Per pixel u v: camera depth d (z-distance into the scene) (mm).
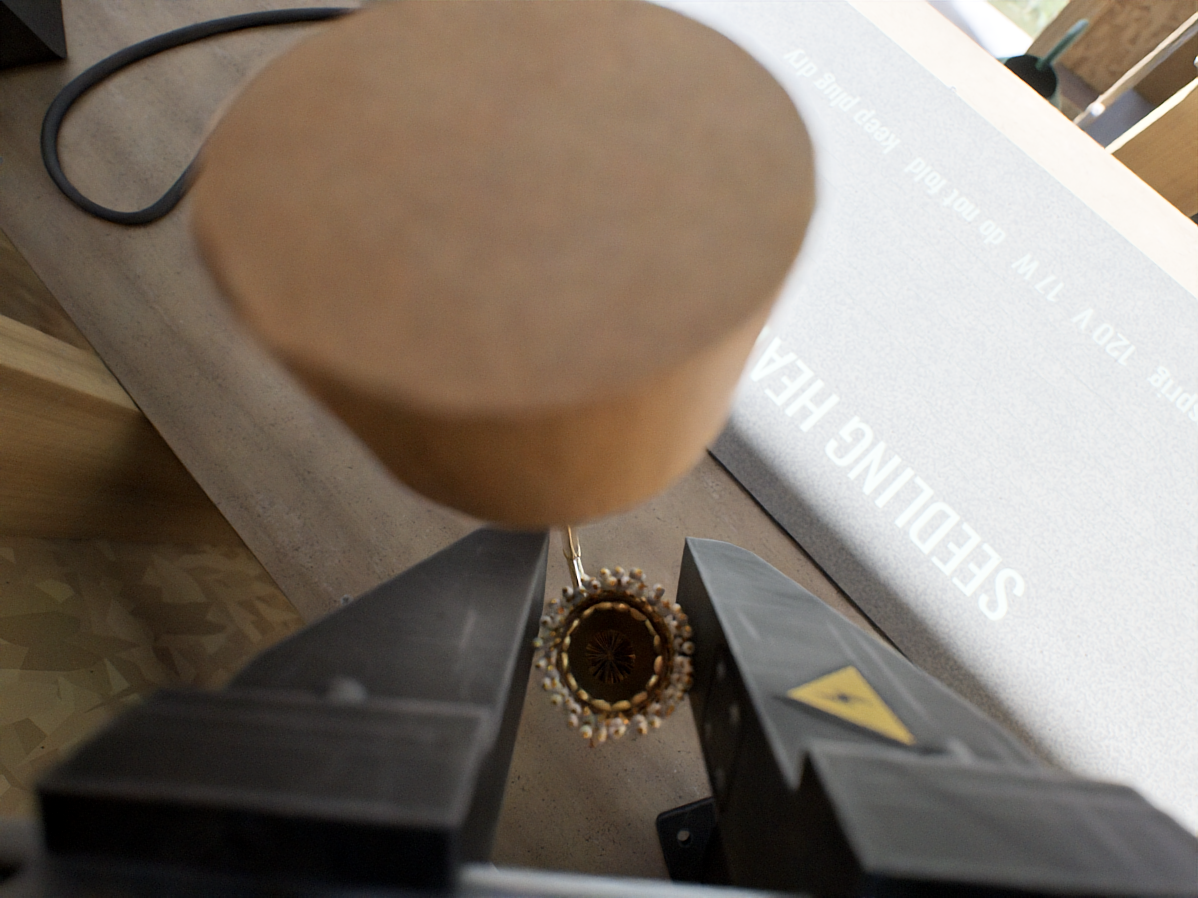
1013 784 50
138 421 248
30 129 270
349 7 295
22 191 262
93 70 272
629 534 239
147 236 260
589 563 236
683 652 109
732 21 300
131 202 264
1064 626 236
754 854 63
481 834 56
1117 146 331
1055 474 251
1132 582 241
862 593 235
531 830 213
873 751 52
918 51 305
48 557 257
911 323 264
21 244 256
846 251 271
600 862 211
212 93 279
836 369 257
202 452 239
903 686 75
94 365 238
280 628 383
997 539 243
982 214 280
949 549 241
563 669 119
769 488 243
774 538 242
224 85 280
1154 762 225
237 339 251
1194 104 293
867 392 255
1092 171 293
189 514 336
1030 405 258
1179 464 254
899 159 285
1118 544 245
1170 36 1207
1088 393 260
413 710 52
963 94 300
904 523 242
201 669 288
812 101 290
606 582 109
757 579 105
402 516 237
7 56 265
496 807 68
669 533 240
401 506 238
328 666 67
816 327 261
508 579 94
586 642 129
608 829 214
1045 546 243
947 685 228
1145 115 729
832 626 89
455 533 236
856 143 286
